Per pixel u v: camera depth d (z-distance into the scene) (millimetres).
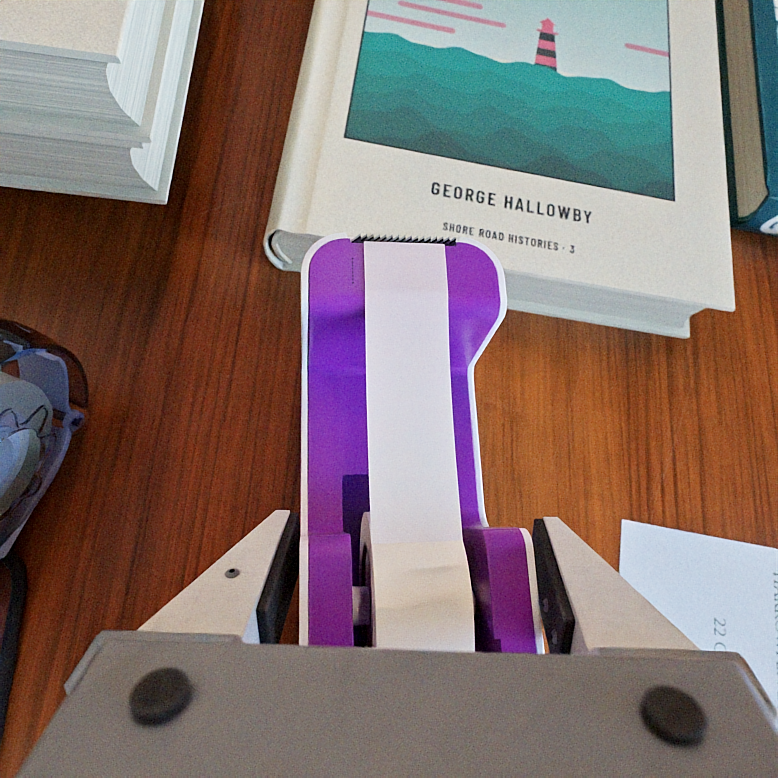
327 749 56
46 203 210
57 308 199
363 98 207
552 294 214
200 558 182
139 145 158
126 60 151
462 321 135
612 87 225
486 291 133
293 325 209
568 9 234
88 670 65
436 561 114
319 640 107
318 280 128
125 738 57
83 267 205
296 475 194
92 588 176
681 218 211
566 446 210
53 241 206
